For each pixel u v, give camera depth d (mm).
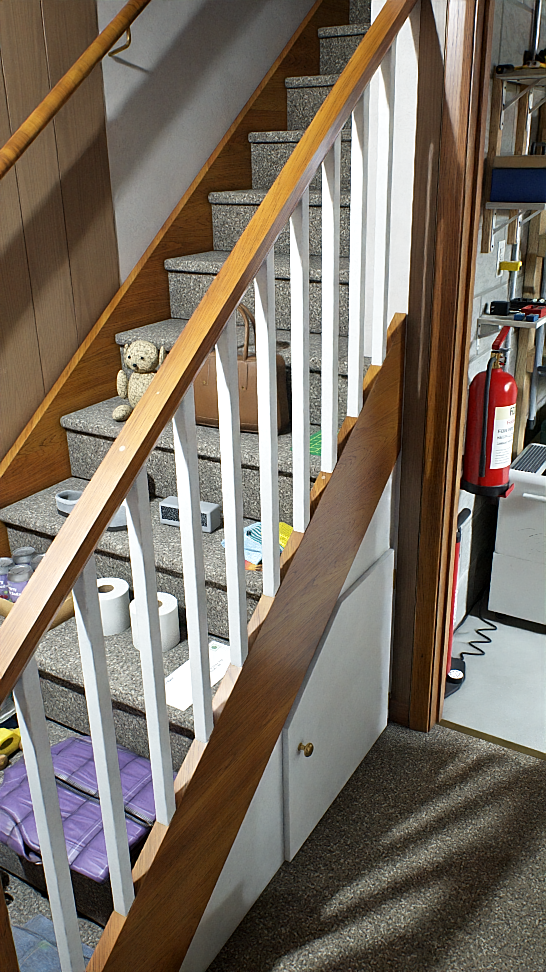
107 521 1161
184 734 1708
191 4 2526
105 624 1924
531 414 2994
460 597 2974
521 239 2815
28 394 2235
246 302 2496
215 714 1578
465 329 2024
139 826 1568
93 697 1242
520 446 3191
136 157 2438
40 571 1120
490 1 1751
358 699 2209
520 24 2386
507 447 2503
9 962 1128
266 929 1833
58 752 1768
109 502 1160
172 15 2461
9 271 2103
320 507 1796
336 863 2001
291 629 1781
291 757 1887
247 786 1733
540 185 2244
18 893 1708
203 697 1510
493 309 2568
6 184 2045
